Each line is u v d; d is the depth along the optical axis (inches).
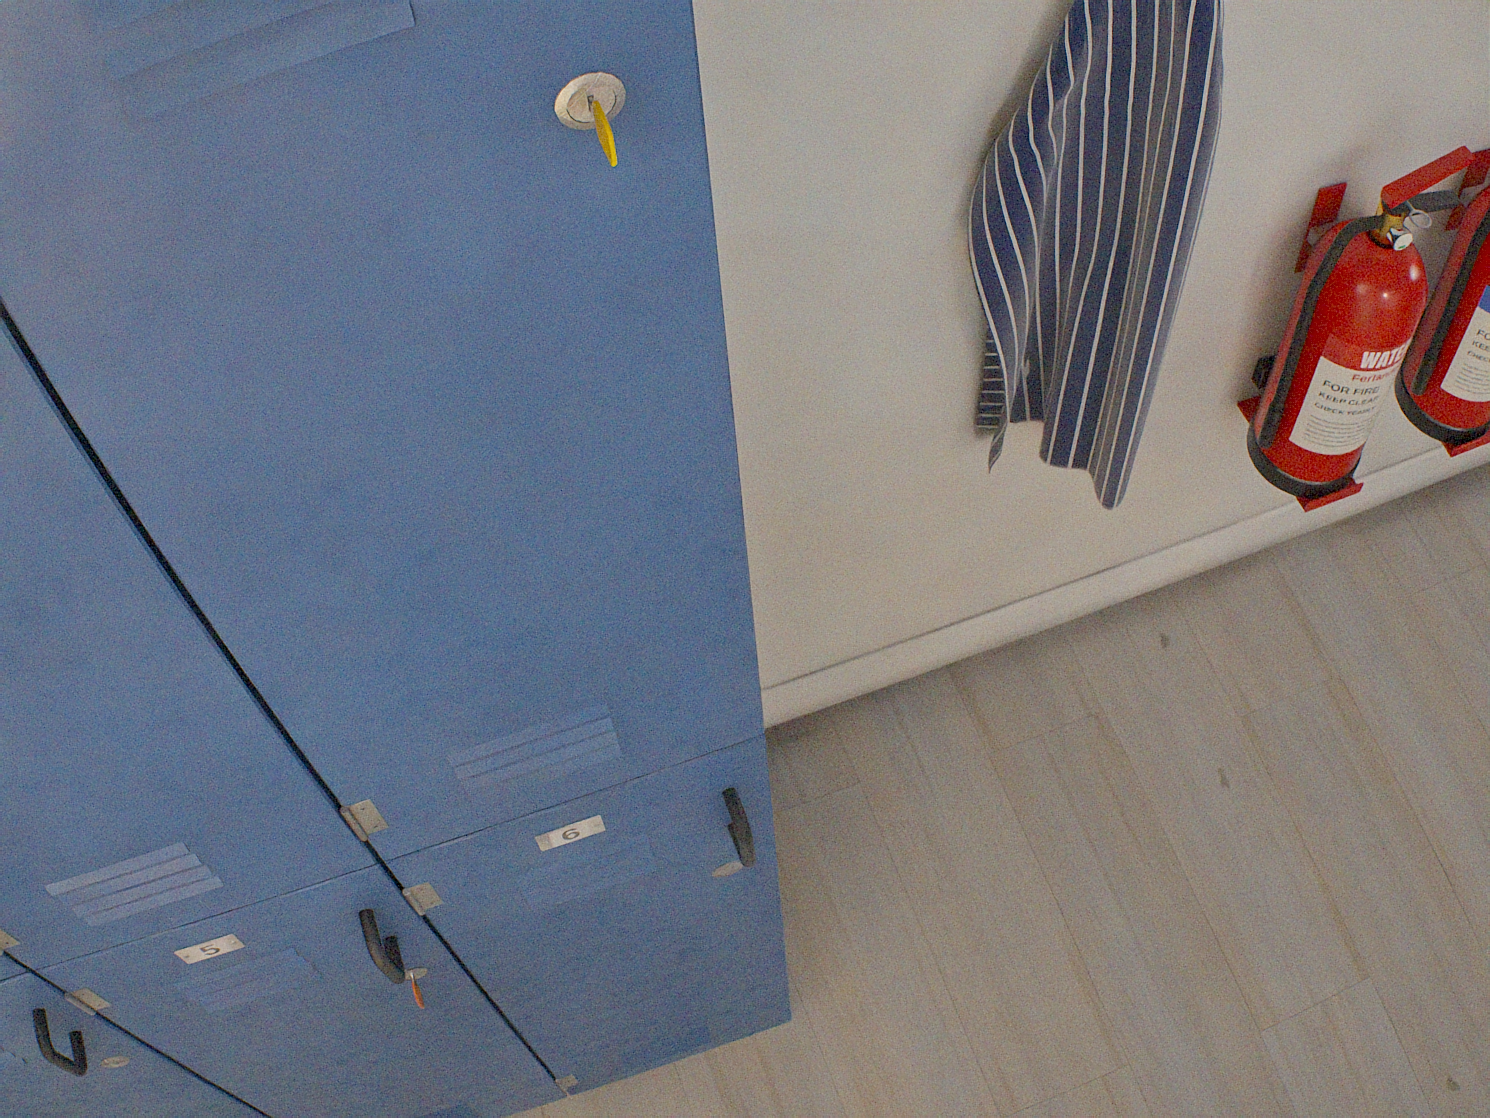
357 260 23.31
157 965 42.70
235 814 36.66
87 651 29.02
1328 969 73.73
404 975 45.61
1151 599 86.08
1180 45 43.86
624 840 46.19
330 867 40.95
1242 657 83.73
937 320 59.00
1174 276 51.92
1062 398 61.98
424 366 25.94
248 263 22.48
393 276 23.90
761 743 43.68
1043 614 83.72
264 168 21.06
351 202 22.26
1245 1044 72.08
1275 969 74.04
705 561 34.46
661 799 44.56
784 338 56.75
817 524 68.62
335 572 29.93
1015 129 48.92
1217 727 81.57
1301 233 62.19
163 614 28.98
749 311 54.76
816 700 82.60
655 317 27.02
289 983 46.99
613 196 24.16
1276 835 77.96
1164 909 76.33
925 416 64.36
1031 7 46.33
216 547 27.90
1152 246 51.17
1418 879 75.81
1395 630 83.92
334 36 19.50
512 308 25.53
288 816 37.68
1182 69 44.48
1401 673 82.43
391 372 25.76
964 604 80.47
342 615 31.24
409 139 21.66
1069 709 82.78
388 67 20.39
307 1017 50.28
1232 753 80.68
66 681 29.57
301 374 24.97
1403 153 59.50
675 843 47.78
